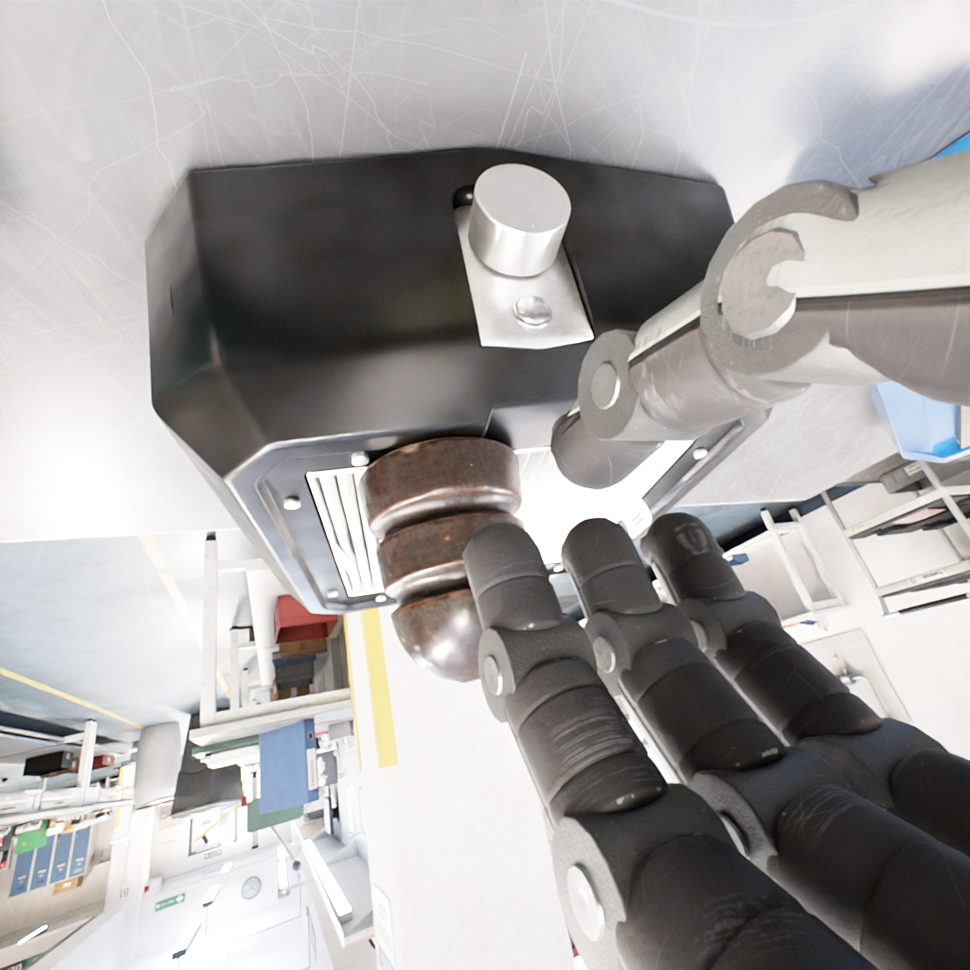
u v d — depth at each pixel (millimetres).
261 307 180
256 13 164
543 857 1621
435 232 196
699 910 50
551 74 195
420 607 179
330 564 297
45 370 267
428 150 210
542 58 190
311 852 3729
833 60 216
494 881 1543
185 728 7892
